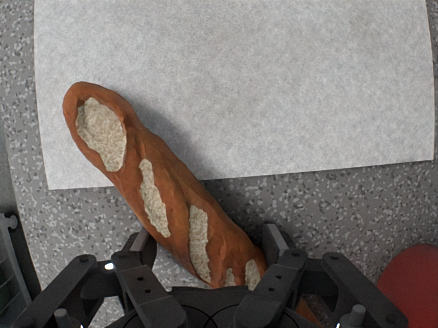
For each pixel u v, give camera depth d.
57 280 0.100
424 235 0.186
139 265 0.118
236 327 0.076
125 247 0.144
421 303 0.138
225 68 0.156
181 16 0.150
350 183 0.176
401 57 0.157
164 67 0.155
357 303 0.091
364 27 0.154
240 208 0.176
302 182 0.174
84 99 0.134
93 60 0.152
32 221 0.173
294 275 0.103
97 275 0.117
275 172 0.167
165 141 0.162
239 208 0.176
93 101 0.136
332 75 0.159
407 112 0.164
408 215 0.182
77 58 0.152
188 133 0.162
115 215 0.174
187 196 0.145
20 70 0.155
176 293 0.101
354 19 0.153
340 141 0.166
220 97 0.159
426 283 0.145
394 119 0.164
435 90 0.167
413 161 0.170
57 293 0.092
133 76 0.155
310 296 0.190
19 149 0.164
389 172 0.176
